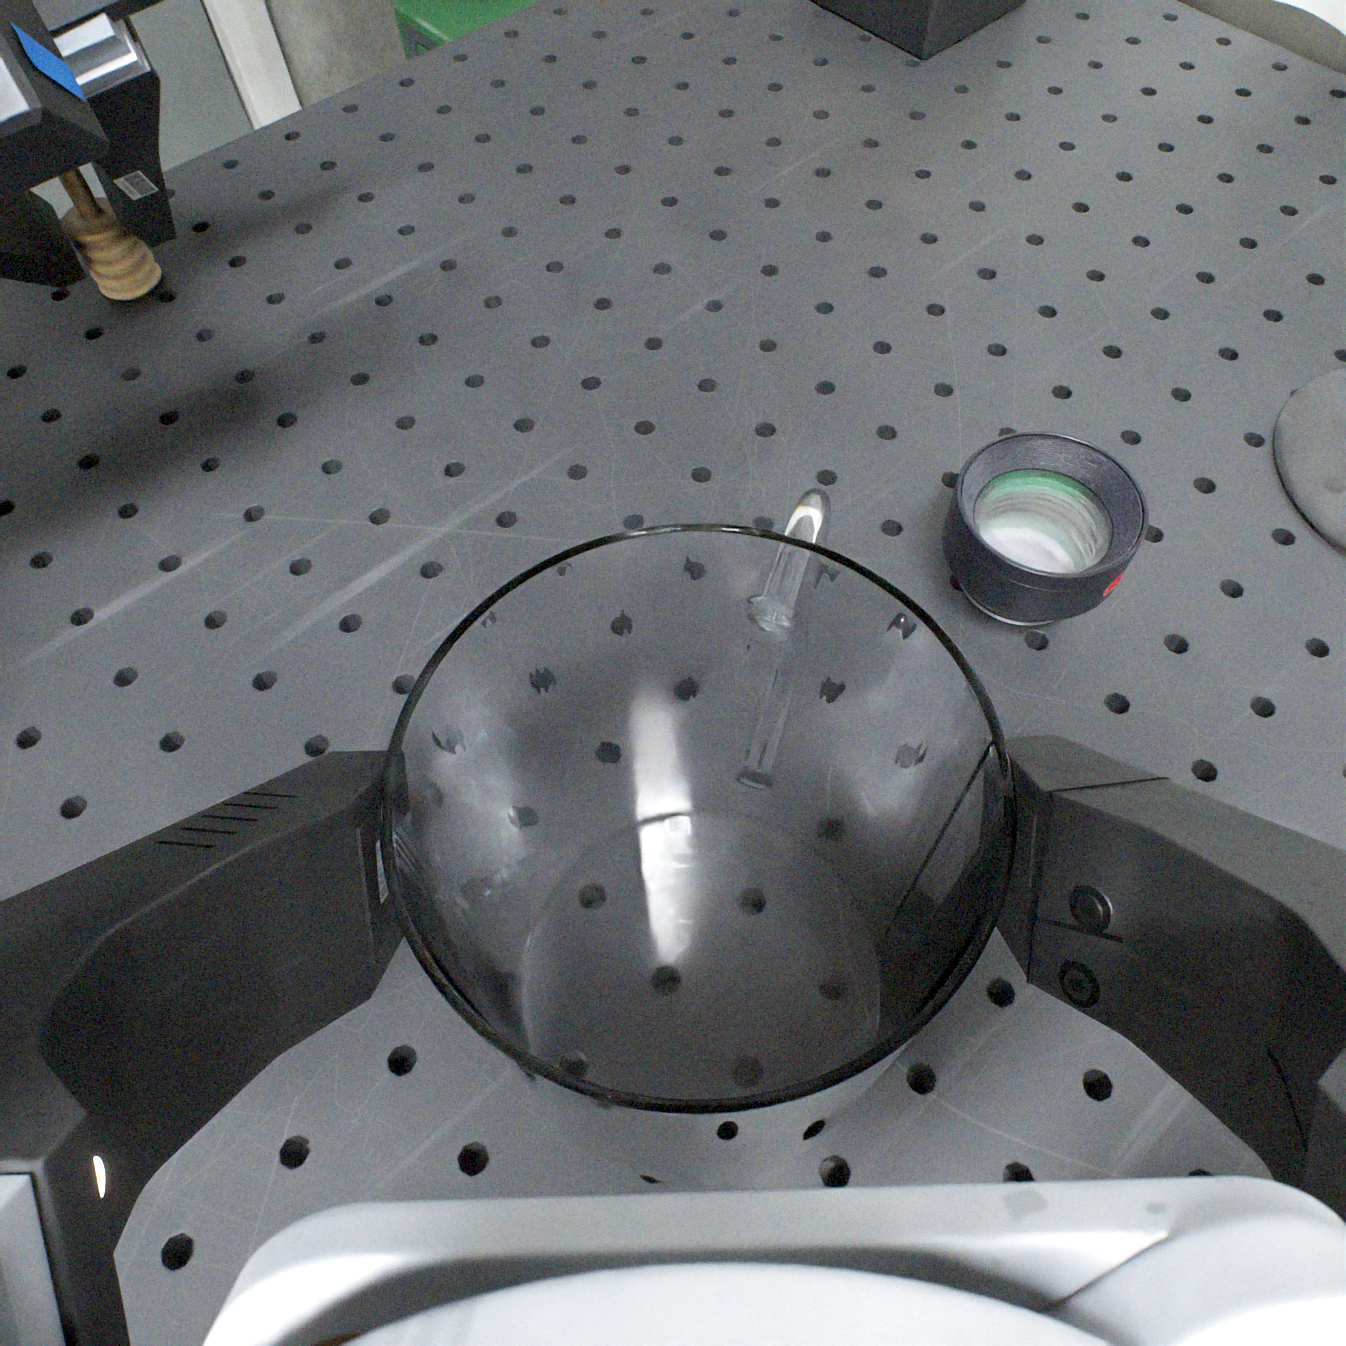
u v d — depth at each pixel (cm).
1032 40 41.5
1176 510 28.9
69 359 32.5
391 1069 21.6
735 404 31.2
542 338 33.0
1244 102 39.1
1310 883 9.3
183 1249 20.6
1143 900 10.8
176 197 36.7
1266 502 29.0
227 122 114.9
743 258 34.7
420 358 32.3
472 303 33.6
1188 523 28.6
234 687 26.2
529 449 30.3
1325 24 46.8
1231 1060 9.8
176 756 25.2
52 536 28.8
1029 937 12.4
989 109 39.0
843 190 36.6
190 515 29.1
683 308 33.4
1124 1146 20.5
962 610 27.2
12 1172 6.2
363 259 34.8
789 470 29.8
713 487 29.5
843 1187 20.2
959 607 27.3
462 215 36.0
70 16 23.7
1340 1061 6.8
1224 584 27.9
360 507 29.2
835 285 33.9
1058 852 11.7
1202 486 29.8
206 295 34.0
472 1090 21.2
